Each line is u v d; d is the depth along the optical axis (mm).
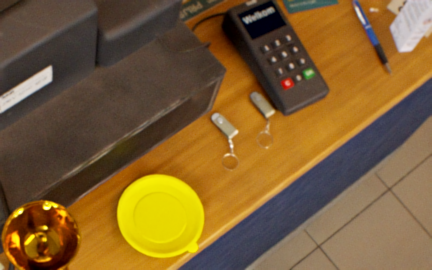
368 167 1743
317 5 999
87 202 878
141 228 861
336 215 1951
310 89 925
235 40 944
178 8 794
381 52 975
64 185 793
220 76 835
